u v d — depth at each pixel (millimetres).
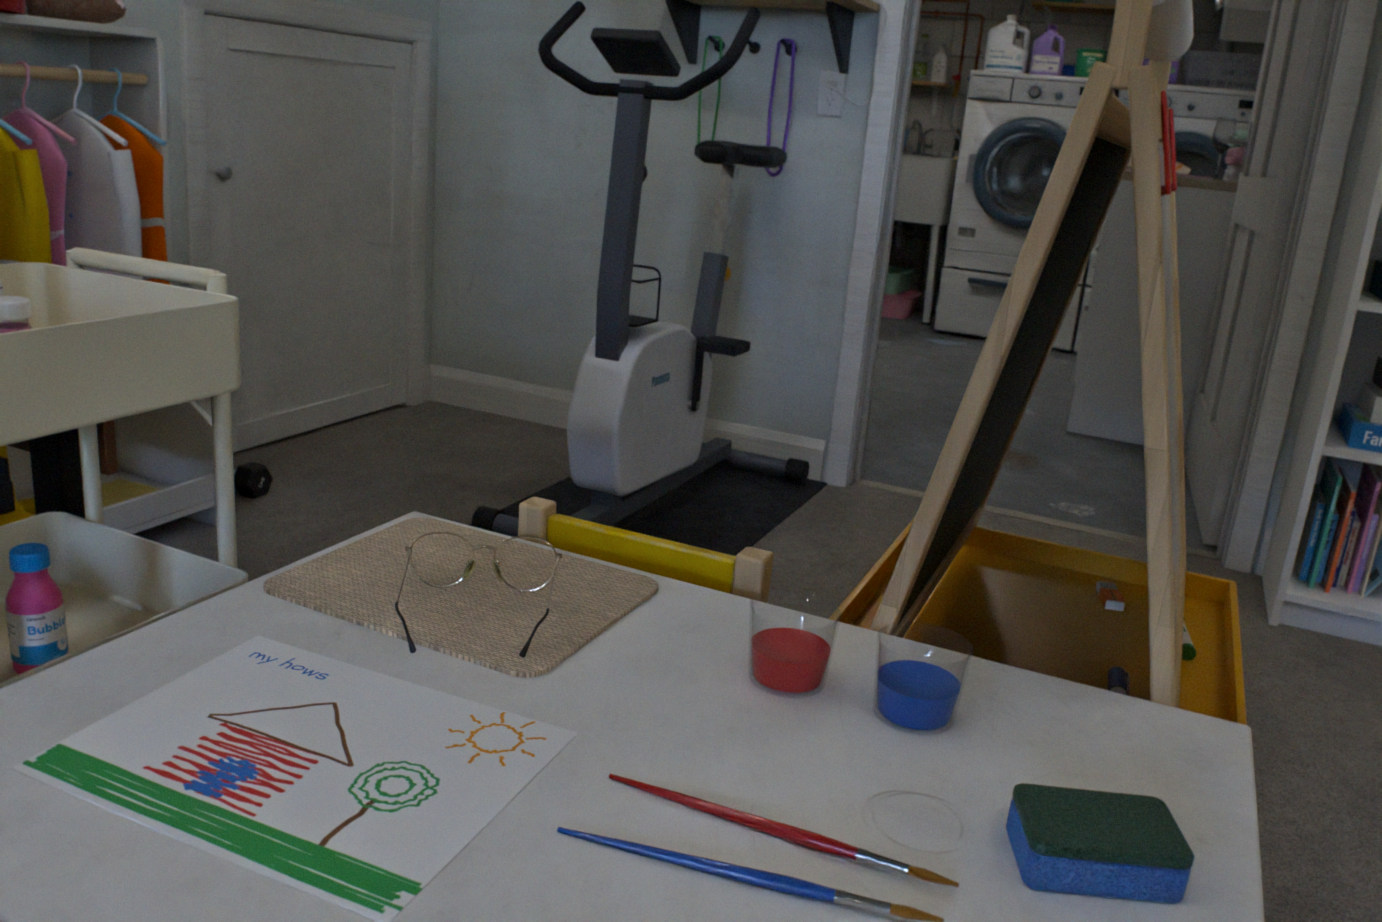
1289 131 2508
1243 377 2626
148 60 2129
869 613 1212
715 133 2923
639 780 701
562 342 3272
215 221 2604
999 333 857
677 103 2948
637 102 2173
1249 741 808
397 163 3161
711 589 1003
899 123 2762
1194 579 1328
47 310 1098
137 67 2146
